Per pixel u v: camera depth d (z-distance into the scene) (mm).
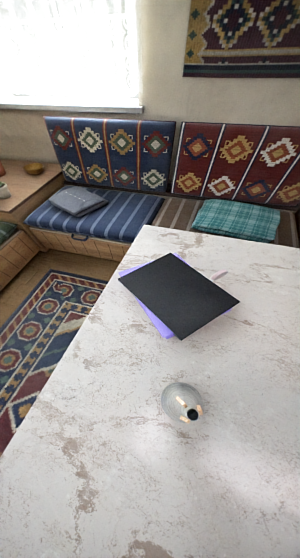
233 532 259
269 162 971
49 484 291
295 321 433
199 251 572
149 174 1197
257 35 717
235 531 259
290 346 400
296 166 957
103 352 406
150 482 289
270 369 376
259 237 951
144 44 816
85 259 1492
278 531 258
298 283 493
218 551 250
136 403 350
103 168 1245
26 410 912
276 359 386
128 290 497
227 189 1148
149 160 1124
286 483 284
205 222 1010
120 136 1052
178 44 792
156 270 488
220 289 444
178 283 461
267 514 267
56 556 252
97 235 1143
